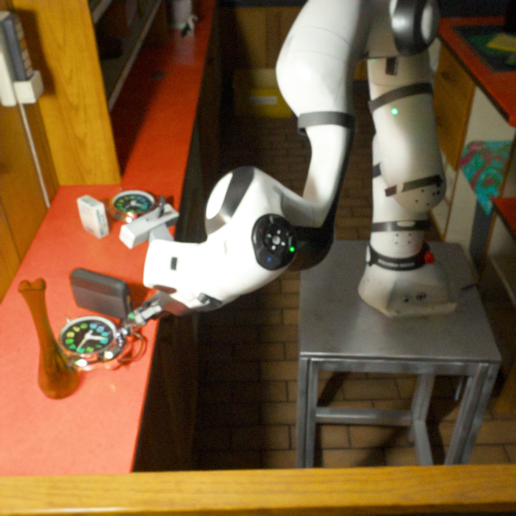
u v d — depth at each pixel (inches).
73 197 63.33
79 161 63.56
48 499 32.92
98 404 41.14
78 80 58.33
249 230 28.11
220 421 83.29
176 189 64.36
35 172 58.55
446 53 103.69
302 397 52.68
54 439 38.89
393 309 52.95
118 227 58.64
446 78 100.11
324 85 32.68
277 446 79.88
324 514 32.93
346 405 85.20
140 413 40.54
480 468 34.07
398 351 49.39
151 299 35.82
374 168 49.46
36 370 43.74
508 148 94.90
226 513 32.68
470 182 94.10
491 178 88.01
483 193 89.23
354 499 32.66
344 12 33.06
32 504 32.70
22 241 54.94
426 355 48.98
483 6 110.85
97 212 55.56
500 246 88.47
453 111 100.72
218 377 89.75
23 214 55.33
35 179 58.51
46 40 55.99
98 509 32.43
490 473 33.81
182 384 68.50
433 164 43.46
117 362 43.03
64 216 60.38
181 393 67.49
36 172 58.82
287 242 28.98
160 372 53.97
